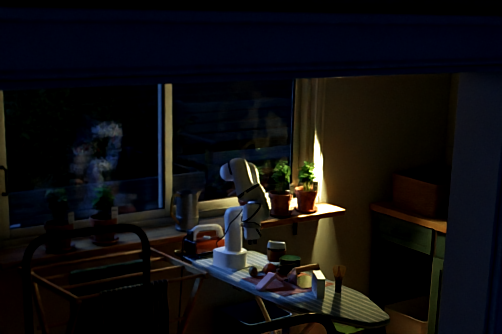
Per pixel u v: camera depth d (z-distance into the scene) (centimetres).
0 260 446.6
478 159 202.4
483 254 205.9
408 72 174.8
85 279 447.9
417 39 172.2
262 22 148.9
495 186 200.6
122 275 459.2
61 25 127.6
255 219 462.8
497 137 198.1
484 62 185.5
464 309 212.1
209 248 499.7
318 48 157.6
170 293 533.8
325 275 610.0
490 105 198.0
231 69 147.1
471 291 209.9
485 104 198.8
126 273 461.4
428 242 592.5
